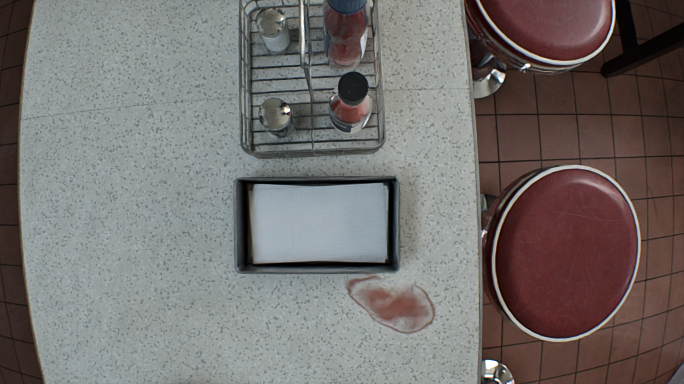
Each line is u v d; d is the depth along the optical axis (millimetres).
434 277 626
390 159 632
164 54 638
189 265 628
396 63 636
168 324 625
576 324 867
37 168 633
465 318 624
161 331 624
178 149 633
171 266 628
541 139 1544
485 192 1538
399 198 570
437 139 632
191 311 625
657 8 1562
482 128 1546
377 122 633
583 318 866
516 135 1544
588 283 872
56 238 629
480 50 1338
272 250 606
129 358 623
